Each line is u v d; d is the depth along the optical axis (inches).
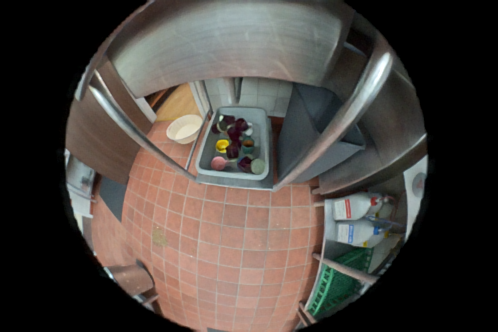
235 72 4.99
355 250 11.21
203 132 39.13
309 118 11.34
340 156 12.59
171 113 47.01
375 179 10.50
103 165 16.32
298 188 28.55
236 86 17.72
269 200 27.45
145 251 16.63
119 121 5.96
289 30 2.40
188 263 17.87
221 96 31.28
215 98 32.03
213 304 9.72
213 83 26.96
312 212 24.82
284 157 24.03
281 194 28.04
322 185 21.15
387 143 5.45
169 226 23.10
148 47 2.37
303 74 4.44
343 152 11.49
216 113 28.97
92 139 10.34
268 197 27.86
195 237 22.33
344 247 13.54
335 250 13.90
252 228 24.05
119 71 2.61
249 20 2.22
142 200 26.04
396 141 3.89
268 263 18.78
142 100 33.56
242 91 29.29
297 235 22.13
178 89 61.36
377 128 7.05
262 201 27.40
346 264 10.04
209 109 32.03
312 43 2.65
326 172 20.29
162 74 4.49
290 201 26.94
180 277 14.51
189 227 23.63
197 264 18.12
